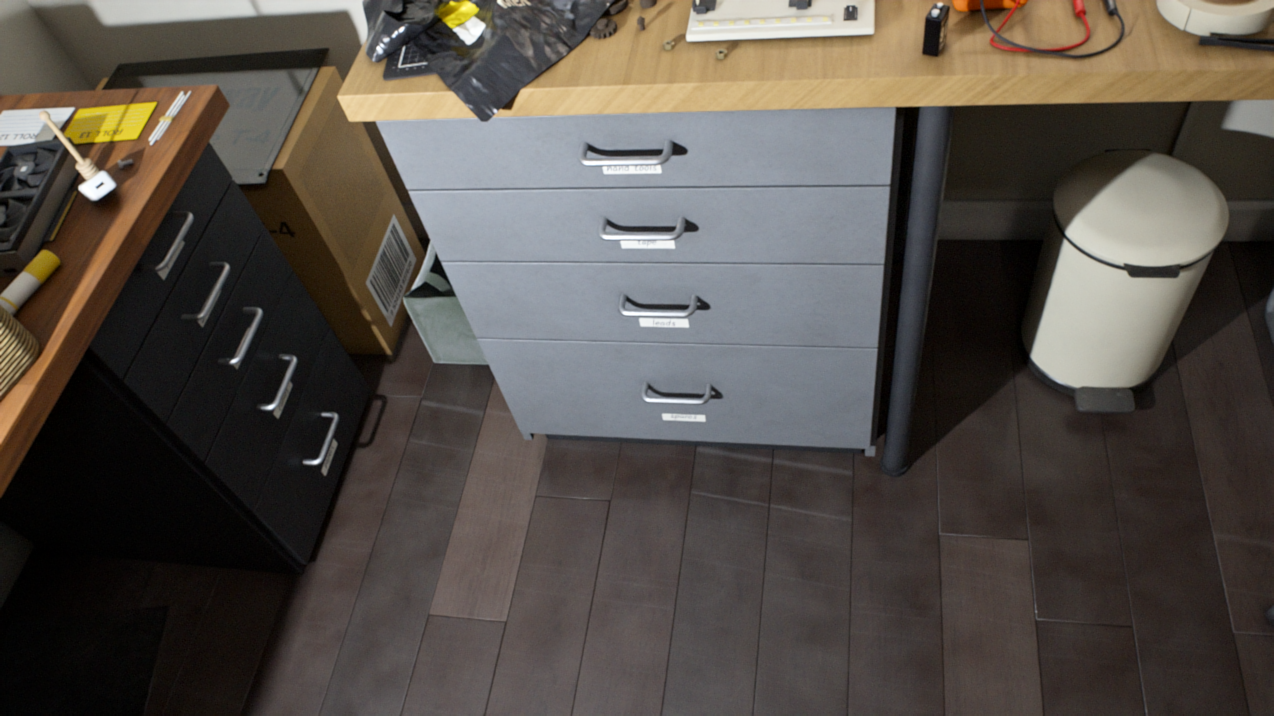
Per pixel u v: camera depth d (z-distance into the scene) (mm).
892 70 973
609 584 1619
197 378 1395
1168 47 931
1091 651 1432
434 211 1253
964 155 1786
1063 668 1424
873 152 1065
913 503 1620
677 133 1085
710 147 1095
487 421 1859
